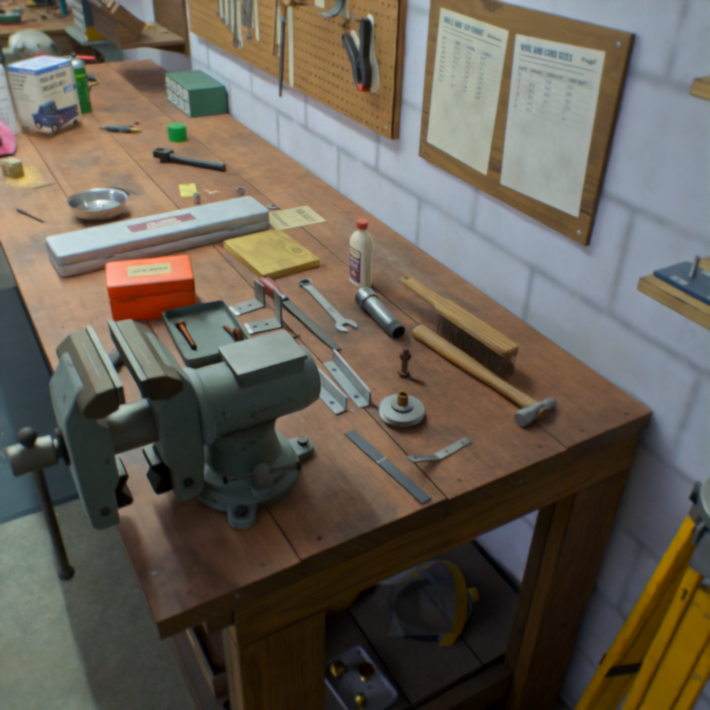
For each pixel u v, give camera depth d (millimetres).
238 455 1057
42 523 2229
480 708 1665
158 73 3173
